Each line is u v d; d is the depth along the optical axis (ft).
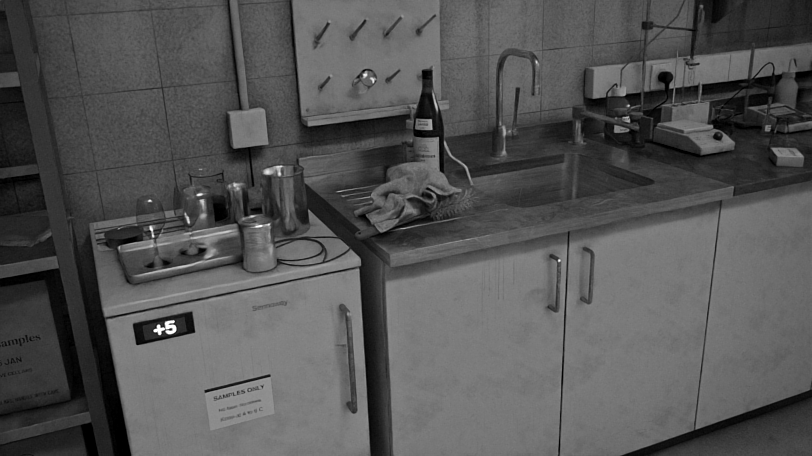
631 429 7.228
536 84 6.964
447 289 5.856
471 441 6.442
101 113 6.480
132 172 6.734
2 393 5.833
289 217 6.012
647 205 6.253
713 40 8.968
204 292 5.191
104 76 6.400
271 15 6.805
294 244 5.911
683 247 6.759
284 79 7.031
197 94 6.755
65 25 6.165
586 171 7.767
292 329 5.570
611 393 6.962
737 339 7.456
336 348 5.774
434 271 5.755
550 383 6.609
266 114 7.063
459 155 7.920
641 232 6.497
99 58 6.342
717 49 9.035
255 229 5.291
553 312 6.370
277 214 6.002
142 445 5.368
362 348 5.871
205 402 5.465
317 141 7.349
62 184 6.358
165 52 6.538
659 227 6.565
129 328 5.068
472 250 5.678
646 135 7.167
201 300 5.221
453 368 6.119
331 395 5.887
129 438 5.318
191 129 6.827
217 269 5.492
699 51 8.933
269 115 7.078
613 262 6.472
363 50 7.179
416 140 6.824
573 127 8.123
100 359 7.139
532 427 6.685
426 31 7.379
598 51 8.353
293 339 5.599
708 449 7.872
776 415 8.388
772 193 7.014
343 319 5.720
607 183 7.486
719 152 7.659
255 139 6.926
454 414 6.273
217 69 6.758
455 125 7.911
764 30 9.245
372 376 6.273
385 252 5.470
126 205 6.801
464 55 7.705
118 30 6.335
